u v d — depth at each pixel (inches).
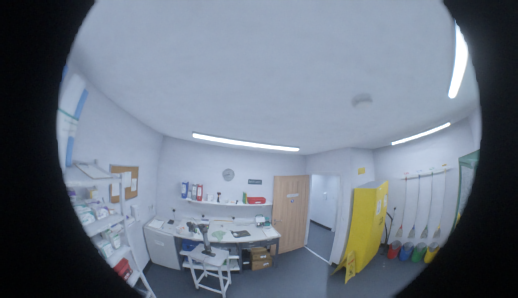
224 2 6.60
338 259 41.09
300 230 81.12
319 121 31.29
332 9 6.58
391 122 27.62
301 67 14.36
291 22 8.69
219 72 15.67
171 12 6.00
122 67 9.77
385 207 47.49
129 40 6.34
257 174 91.66
